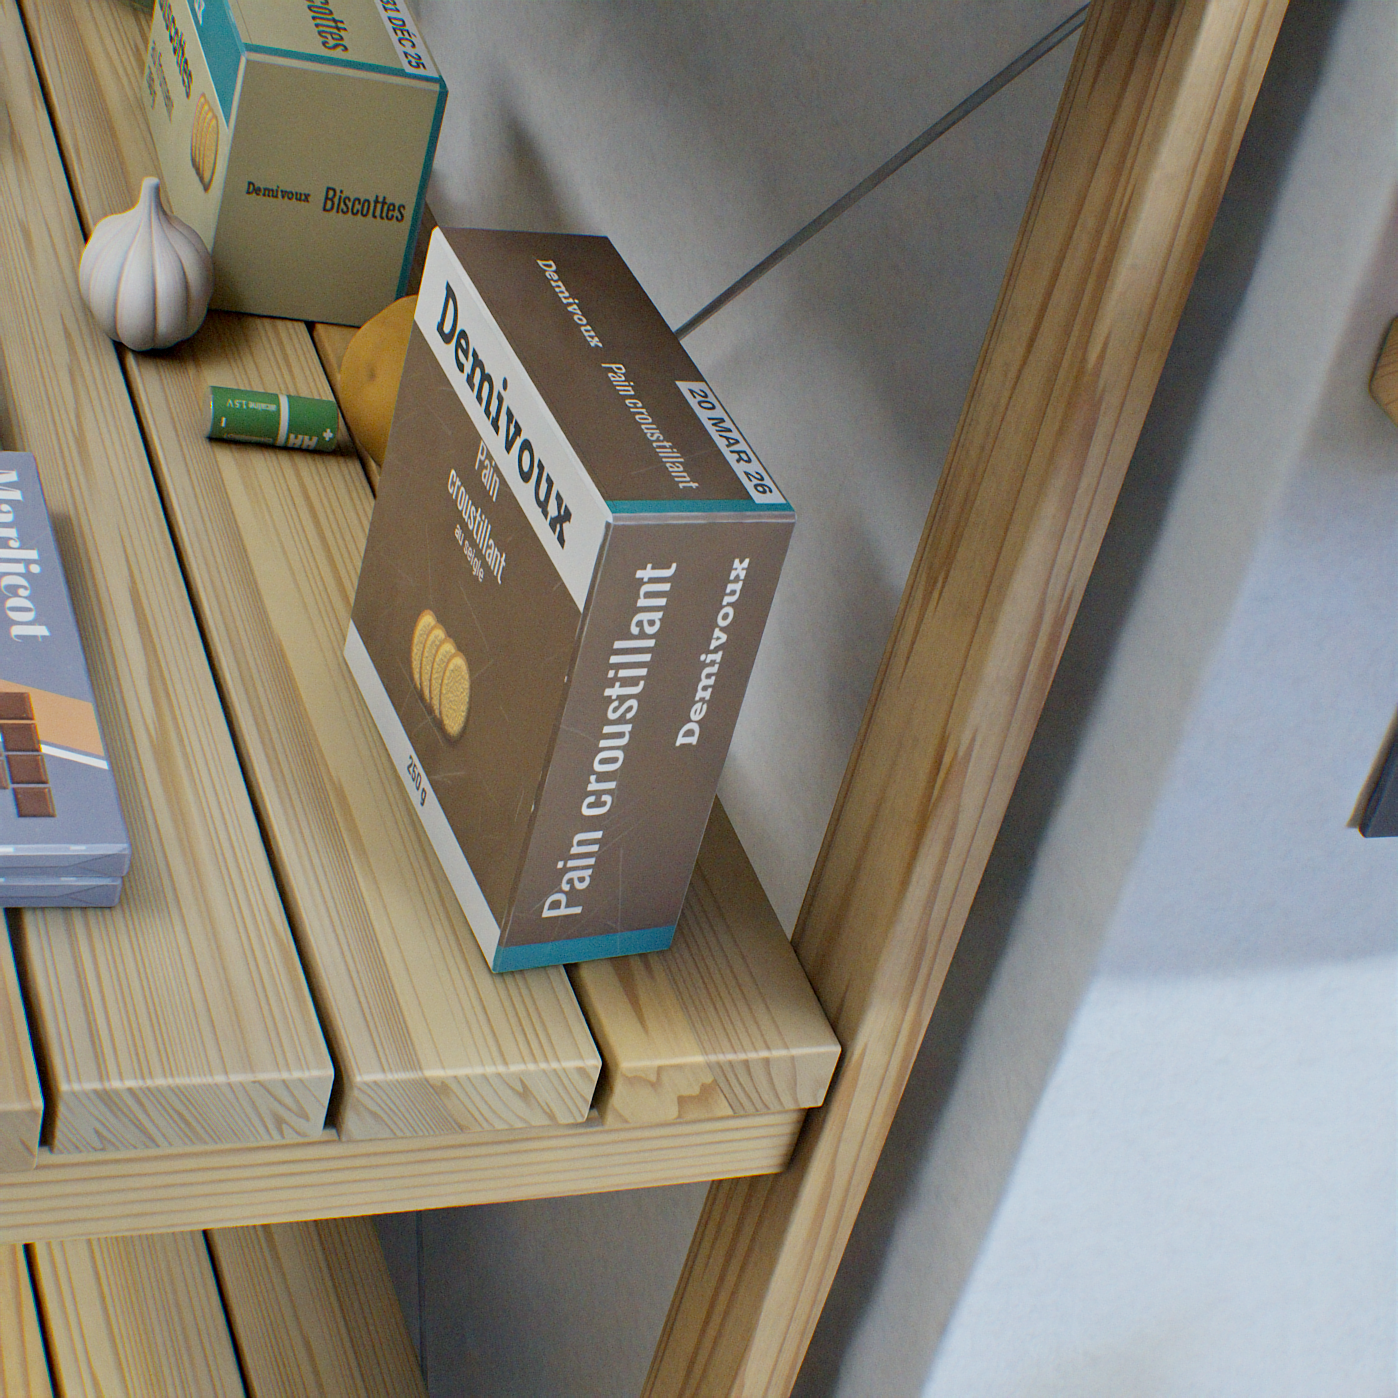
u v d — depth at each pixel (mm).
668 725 654
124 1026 604
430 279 688
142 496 773
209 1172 624
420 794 704
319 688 735
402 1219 1161
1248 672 644
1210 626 635
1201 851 676
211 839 667
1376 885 728
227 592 753
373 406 811
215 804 678
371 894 676
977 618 647
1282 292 611
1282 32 611
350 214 874
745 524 631
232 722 717
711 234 889
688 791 672
